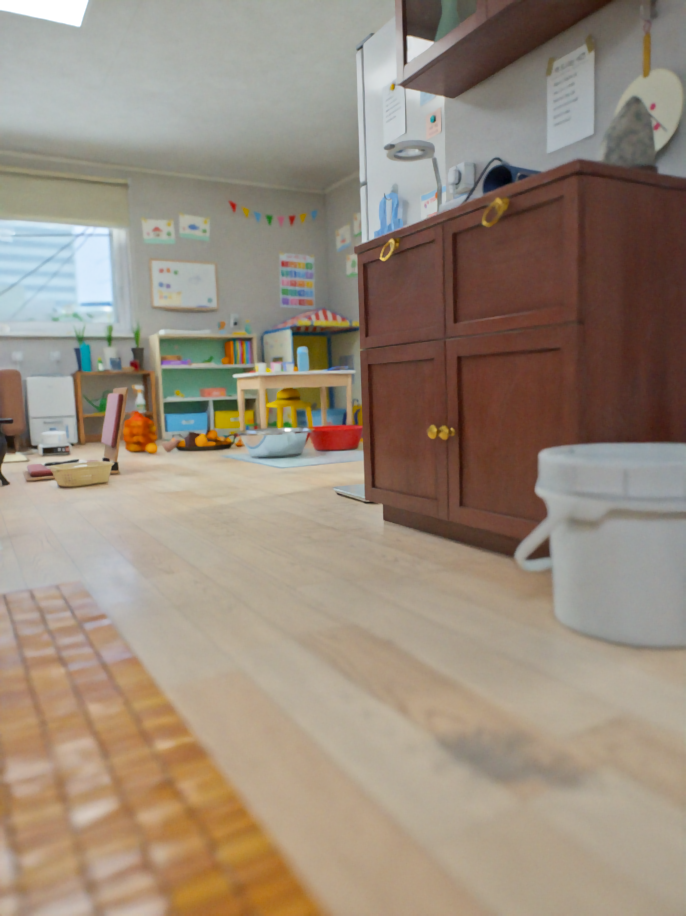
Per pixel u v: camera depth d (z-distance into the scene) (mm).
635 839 576
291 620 1150
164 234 5932
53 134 4995
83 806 640
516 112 1802
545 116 1718
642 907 502
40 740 765
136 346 5765
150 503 2432
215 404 6249
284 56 3943
